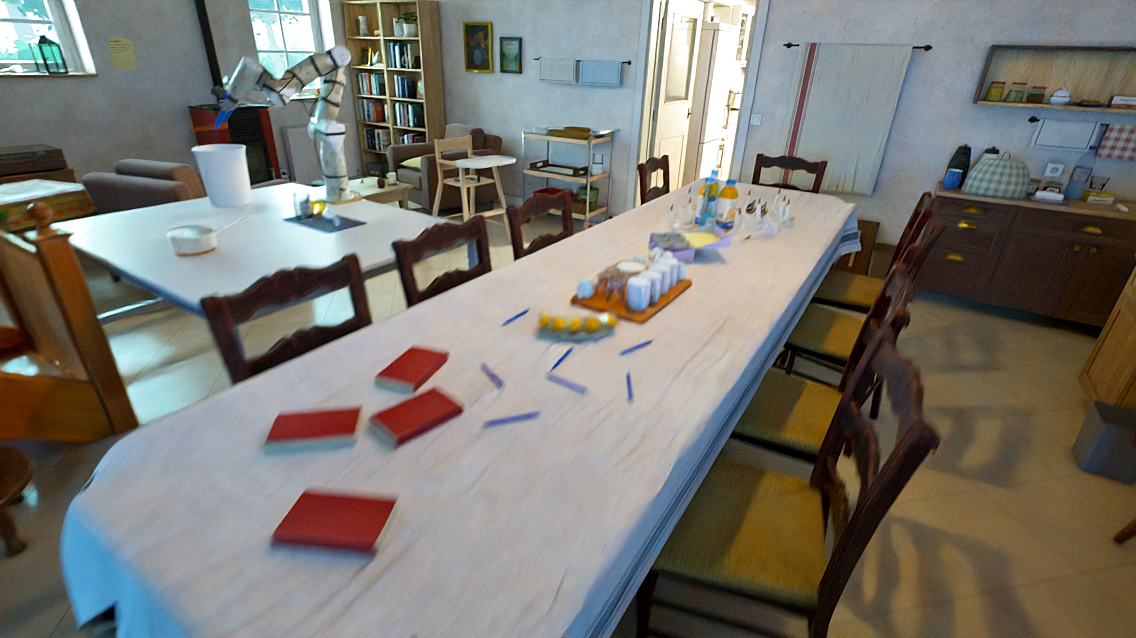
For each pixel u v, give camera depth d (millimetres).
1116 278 3251
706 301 1913
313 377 1378
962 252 3611
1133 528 1898
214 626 771
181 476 1064
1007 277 3534
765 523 1399
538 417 1272
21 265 2357
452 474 1092
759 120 4399
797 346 2364
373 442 1174
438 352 1479
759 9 4124
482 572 887
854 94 3935
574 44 5026
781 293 1948
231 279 2067
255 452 1132
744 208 2902
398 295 3761
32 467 1846
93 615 1024
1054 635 1640
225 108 2779
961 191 3569
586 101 5161
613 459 1140
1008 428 2580
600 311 1789
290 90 2831
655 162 3491
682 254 2234
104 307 3453
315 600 831
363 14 6219
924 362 3133
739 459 2321
